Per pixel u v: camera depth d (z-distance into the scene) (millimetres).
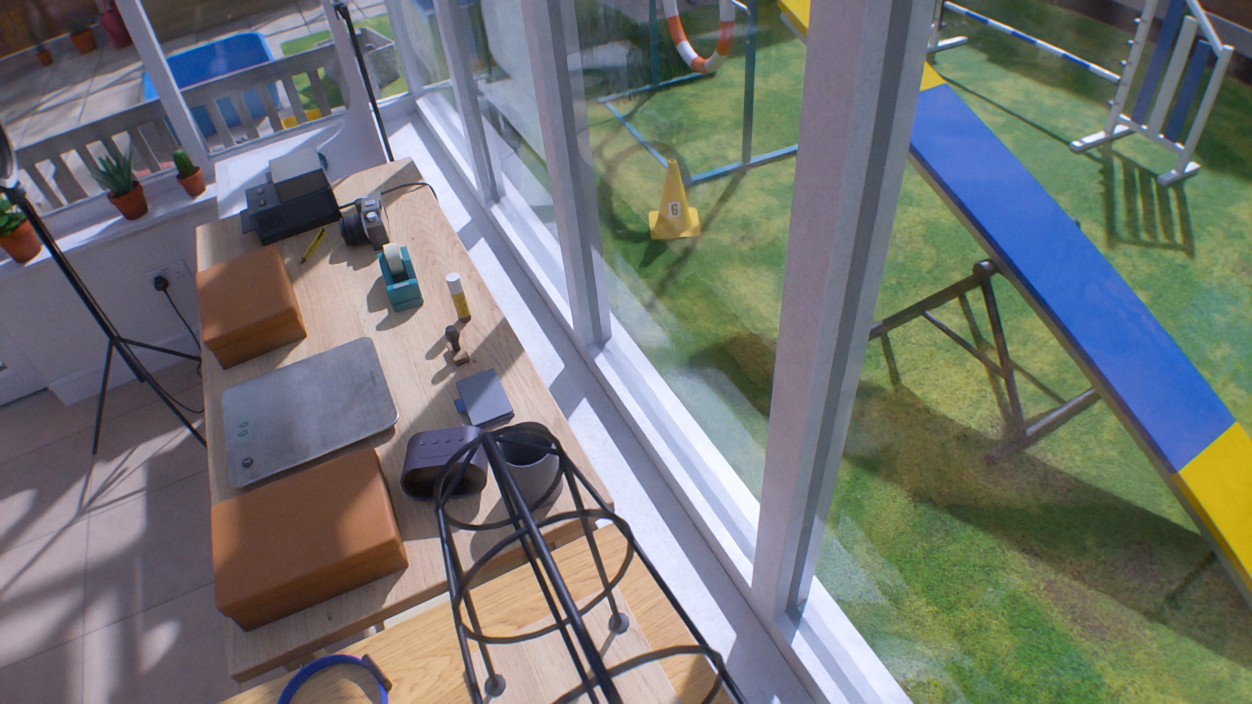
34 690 1750
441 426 1142
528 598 893
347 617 917
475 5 5400
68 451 2395
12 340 2448
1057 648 1611
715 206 3088
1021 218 1967
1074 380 2197
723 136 3527
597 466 1402
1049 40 4095
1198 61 2676
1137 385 1738
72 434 2455
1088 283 1879
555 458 981
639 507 1325
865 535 1894
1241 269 2489
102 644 1845
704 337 2504
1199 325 2307
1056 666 1581
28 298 2289
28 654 1830
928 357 2333
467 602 665
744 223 2976
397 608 935
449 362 1249
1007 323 2410
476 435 1038
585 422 1487
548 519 471
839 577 1815
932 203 2957
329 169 2149
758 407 2251
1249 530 1569
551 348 1660
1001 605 1708
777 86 3878
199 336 2665
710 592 1191
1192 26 2643
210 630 1861
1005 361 1988
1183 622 1602
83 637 1863
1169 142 2931
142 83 5089
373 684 829
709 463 1387
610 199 3209
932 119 2124
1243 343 2224
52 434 2465
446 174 2300
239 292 1329
